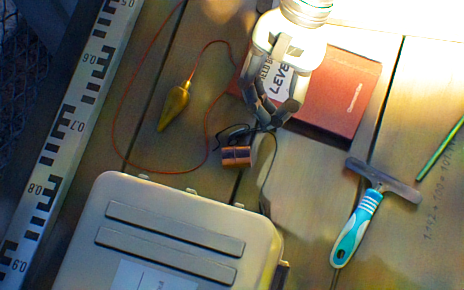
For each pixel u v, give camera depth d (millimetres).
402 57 1097
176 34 1141
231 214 824
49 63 2017
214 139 1081
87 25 1158
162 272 809
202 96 1105
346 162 1043
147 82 1119
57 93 1126
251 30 1132
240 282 799
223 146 1077
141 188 842
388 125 1066
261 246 810
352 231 1003
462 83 1077
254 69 956
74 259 823
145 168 1074
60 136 1076
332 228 1026
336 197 1039
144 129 1096
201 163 1069
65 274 818
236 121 1087
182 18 1149
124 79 1124
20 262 1022
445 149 1048
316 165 1056
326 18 903
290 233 1028
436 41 1101
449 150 1047
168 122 1085
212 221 823
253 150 1071
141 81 1120
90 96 1092
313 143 1067
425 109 1069
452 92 1074
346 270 1006
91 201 842
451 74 1082
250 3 1147
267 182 1054
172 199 835
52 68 1140
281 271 867
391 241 1014
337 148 1061
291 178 1053
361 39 1112
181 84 1089
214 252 812
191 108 1100
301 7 880
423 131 1059
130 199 839
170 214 829
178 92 1076
